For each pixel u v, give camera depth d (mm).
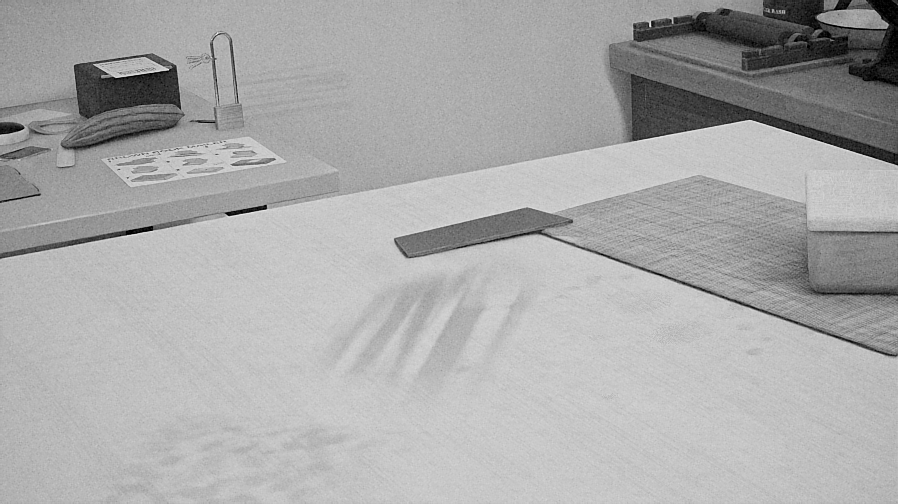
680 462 544
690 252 733
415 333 666
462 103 2944
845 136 2475
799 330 647
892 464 534
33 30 2589
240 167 2184
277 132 2806
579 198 828
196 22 2699
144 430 591
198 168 2190
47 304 722
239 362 647
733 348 633
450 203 832
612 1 3027
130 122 2352
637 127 3031
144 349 665
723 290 689
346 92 2843
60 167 2229
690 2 3100
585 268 729
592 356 633
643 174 862
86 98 2460
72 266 770
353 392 613
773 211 782
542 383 611
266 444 574
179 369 643
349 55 2829
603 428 571
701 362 622
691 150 901
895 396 583
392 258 756
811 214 666
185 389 624
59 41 2610
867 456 540
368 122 2874
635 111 3027
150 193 2092
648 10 3065
